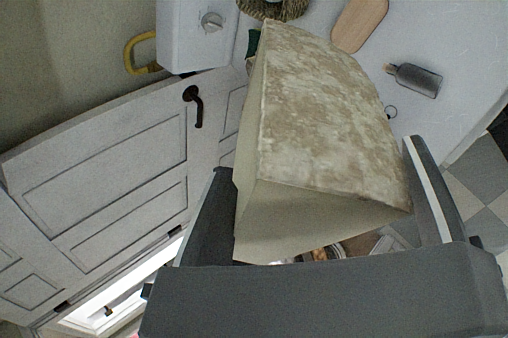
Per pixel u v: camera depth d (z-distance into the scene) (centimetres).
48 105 63.8
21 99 56.1
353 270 6.5
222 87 98.3
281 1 52.3
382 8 36.4
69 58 60.5
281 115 9.8
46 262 82.9
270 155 8.8
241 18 63.2
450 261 5.6
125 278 248.6
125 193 97.4
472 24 31.3
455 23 33.1
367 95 13.3
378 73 46.6
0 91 50.0
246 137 15.0
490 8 28.2
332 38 45.0
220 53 69.3
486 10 28.8
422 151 10.1
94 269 111.7
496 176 110.8
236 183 16.5
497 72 31.7
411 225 163.1
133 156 87.5
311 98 10.9
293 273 7.0
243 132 17.7
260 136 9.2
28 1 42.9
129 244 123.2
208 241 11.1
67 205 76.9
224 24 63.0
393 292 5.7
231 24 64.1
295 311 6.2
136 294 241.2
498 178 110.3
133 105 73.5
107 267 119.1
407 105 45.4
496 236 120.9
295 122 9.8
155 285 8.2
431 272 5.6
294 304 6.4
